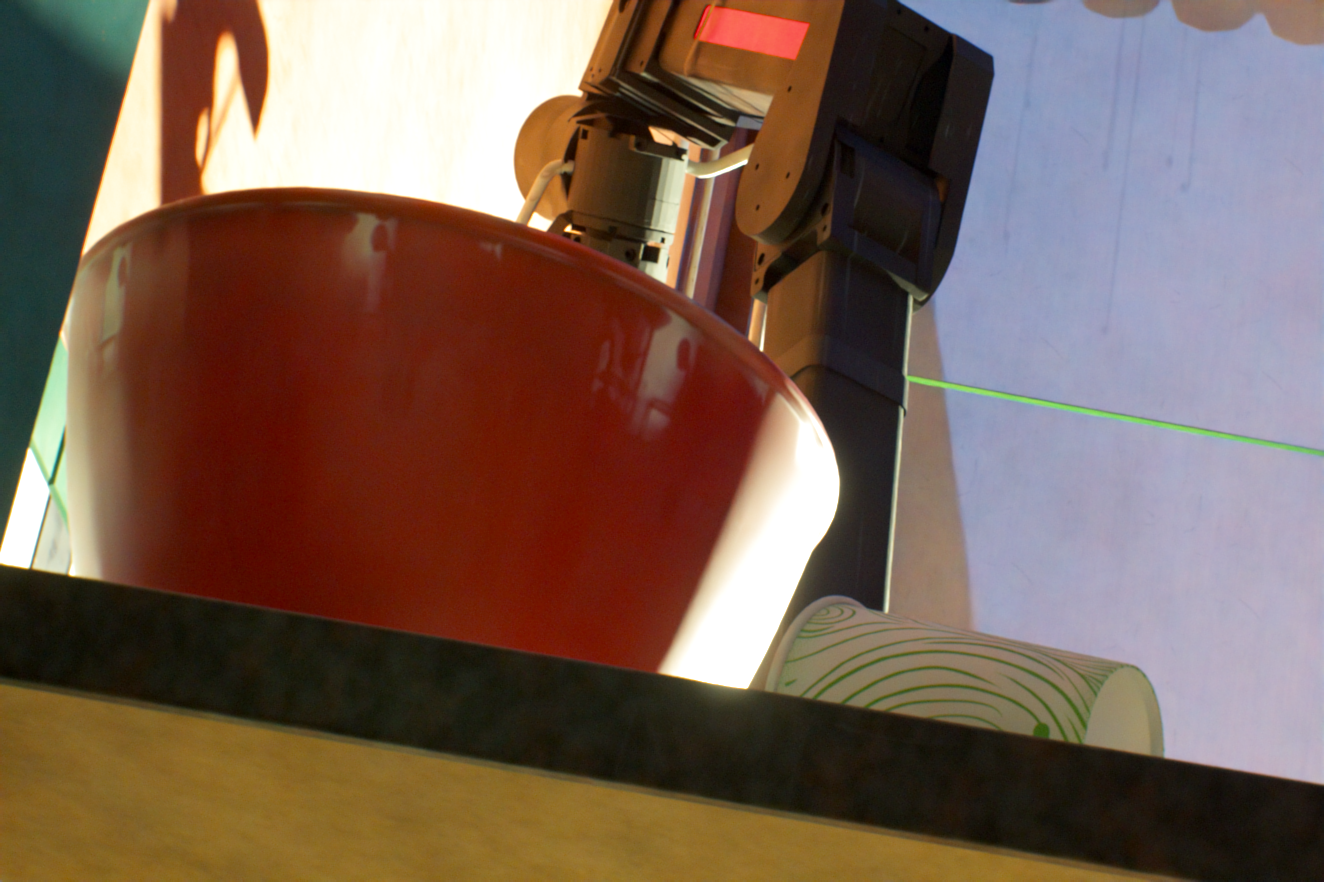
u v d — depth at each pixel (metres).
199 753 1.017
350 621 0.993
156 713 0.996
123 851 1.104
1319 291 4.648
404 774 1.001
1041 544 4.496
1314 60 4.806
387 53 2.043
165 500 1.116
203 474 1.108
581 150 1.745
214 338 1.115
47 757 1.043
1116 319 4.637
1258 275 4.661
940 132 1.543
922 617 4.455
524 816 1.012
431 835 1.040
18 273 0.787
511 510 1.097
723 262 4.337
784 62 1.592
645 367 1.120
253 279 1.113
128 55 0.830
